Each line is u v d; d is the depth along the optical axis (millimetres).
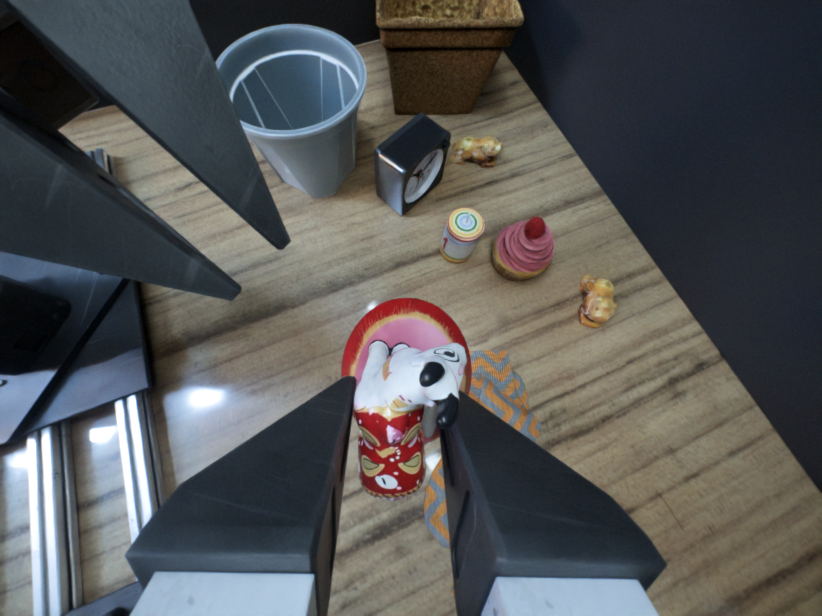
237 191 70
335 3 425
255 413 312
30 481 272
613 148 373
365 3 438
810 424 290
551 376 330
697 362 339
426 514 286
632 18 308
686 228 329
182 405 313
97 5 50
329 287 356
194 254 71
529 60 445
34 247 56
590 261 374
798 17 215
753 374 319
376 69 468
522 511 53
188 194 391
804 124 230
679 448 311
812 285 256
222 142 66
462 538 66
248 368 326
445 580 273
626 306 357
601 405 322
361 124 433
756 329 303
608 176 393
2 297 251
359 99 290
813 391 279
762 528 291
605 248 381
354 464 300
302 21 429
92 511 283
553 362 335
